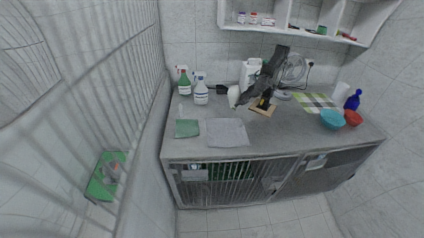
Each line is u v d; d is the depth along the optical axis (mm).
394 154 786
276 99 1168
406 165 731
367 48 941
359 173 1049
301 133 890
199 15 976
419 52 681
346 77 1200
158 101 884
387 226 814
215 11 963
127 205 438
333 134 878
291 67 1053
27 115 798
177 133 868
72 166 1227
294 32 869
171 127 925
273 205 1431
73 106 1298
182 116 1003
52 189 947
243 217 1355
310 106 1105
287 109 1072
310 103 1136
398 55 751
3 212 673
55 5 800
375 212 877
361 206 985
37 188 174
